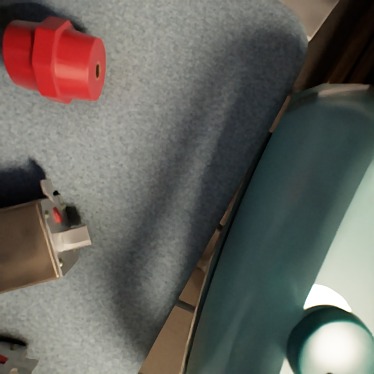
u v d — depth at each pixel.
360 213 0.122
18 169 0.162
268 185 0.156
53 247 0.140
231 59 0.167
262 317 0.133
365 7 1.055
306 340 0.118
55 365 0.175
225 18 0.165
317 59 1.058
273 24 0.167
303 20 0.202
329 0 0.202
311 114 0.146
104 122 0.164
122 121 0.165
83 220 0.168
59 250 0.145
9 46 0.122
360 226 0.123
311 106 0.148
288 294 0.128
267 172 0.163
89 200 0.168
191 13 0.163
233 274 0.159
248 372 0.133
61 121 0.162
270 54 0.169
